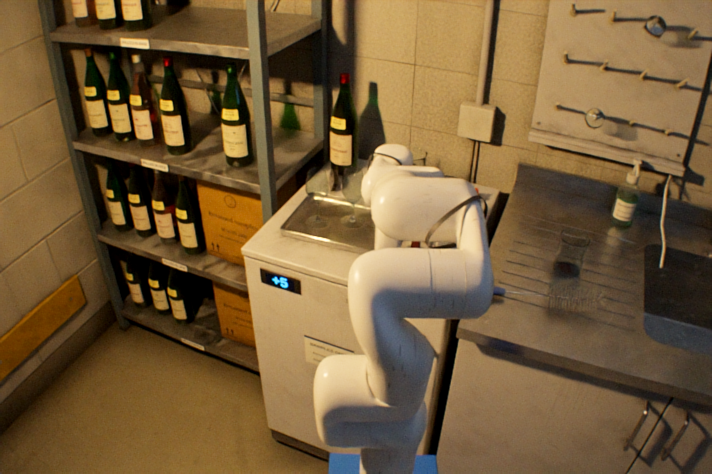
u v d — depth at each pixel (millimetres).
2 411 1897
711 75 1300
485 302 655
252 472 1863
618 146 1500
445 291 650
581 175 1617
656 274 1478
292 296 1479
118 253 2385
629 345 1130
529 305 1241
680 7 1233
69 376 2179
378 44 1671
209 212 1900
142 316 2322
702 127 1381
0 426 1893
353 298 657
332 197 1635
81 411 2037
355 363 776
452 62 1606
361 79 1758
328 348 1530
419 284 650
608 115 1468
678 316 1511
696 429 1107
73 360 2242
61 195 2003
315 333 1519
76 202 2085
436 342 1352
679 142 1413
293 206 1624
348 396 752
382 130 1824
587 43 1393
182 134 1746
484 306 657
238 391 2160
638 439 1193
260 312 1571
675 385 1031
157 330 2291
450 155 1769
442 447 1494
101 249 2163
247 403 2112
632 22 1311
